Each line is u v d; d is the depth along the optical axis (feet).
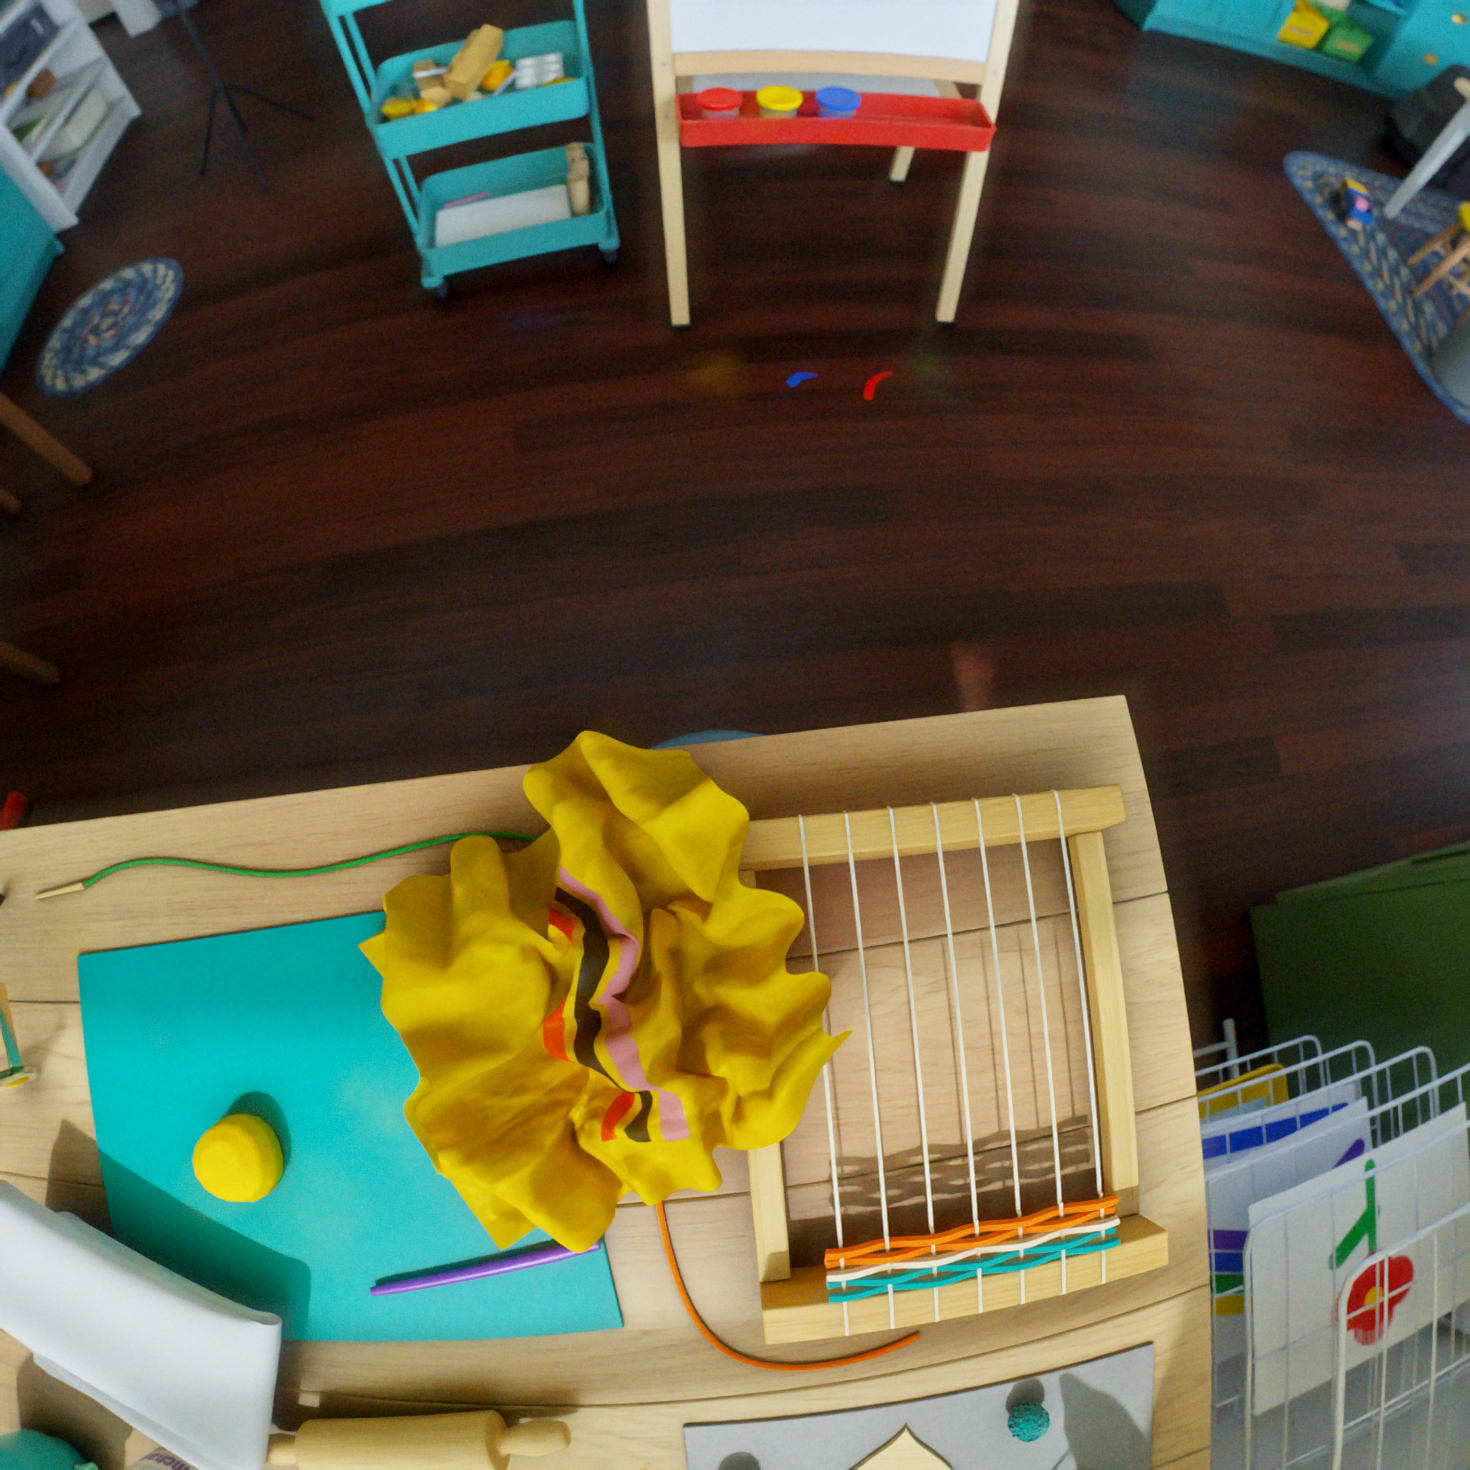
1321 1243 1.604
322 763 3.960
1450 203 5.804
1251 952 3.671
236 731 4.010
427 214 4.538
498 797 1.442
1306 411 4.670
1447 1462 1.215
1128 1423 1.094
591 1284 1.199
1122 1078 1.243
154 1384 0.947
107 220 5.489
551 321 4.760
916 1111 1.292
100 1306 0.983
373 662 4.110
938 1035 1.327
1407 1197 1.619
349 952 1.354
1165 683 4.075
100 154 5.766
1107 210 5.205
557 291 4.841
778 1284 1.149
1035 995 1.343
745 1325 1.188
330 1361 1.144
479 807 1.437
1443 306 5.176
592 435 4.489
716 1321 1.190
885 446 4.465
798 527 4.310
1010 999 1.342
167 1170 1.226
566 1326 1.176
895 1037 1.327
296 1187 1.231
